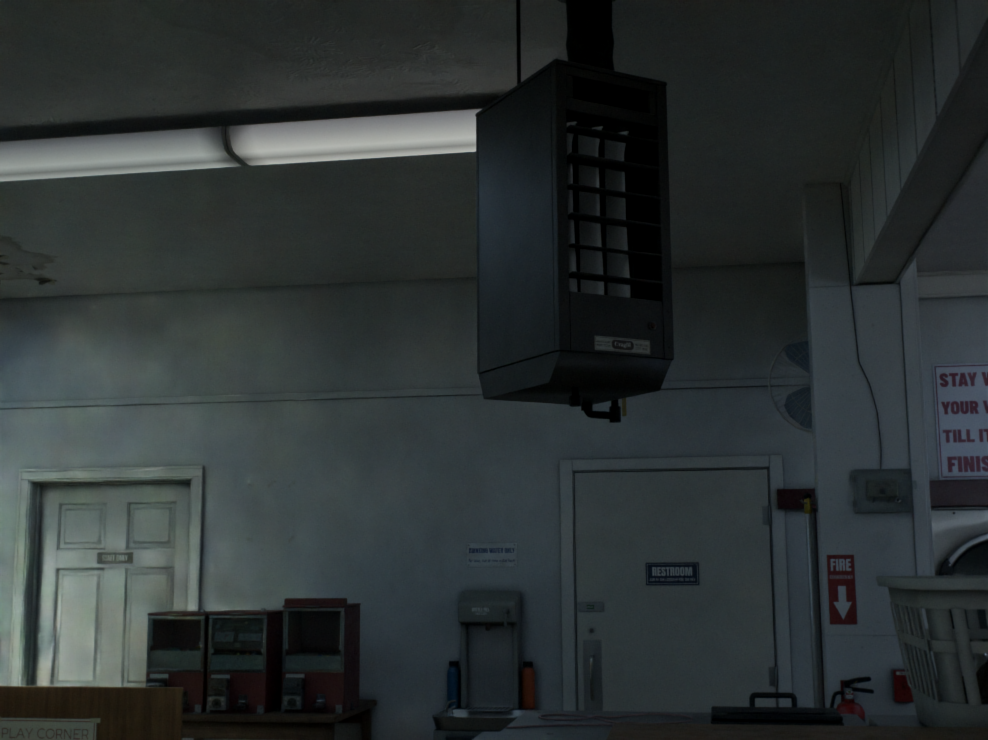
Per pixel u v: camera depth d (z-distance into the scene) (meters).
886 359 4.859
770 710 2.369
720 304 6.355
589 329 2.992
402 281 6.664
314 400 6.649
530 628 6.276
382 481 6.519
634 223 3.096
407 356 6.597
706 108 4.174
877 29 3.563
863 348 4.880
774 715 2.319
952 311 6.154
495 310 3.244
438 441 6.500
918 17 3.280
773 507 6.147
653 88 3.187
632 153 3.303
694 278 6.398
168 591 6.730
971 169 3.474
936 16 3.033
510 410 6.459
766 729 2.018
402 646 6.372
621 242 3.172
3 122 4.261
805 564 6.095
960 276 6.154
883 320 4.883
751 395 6.261
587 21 3.213
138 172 4.430
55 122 4.264
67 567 6.838
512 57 3.743
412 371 6.580
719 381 6.288
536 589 6.299
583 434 6.376
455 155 4.637
